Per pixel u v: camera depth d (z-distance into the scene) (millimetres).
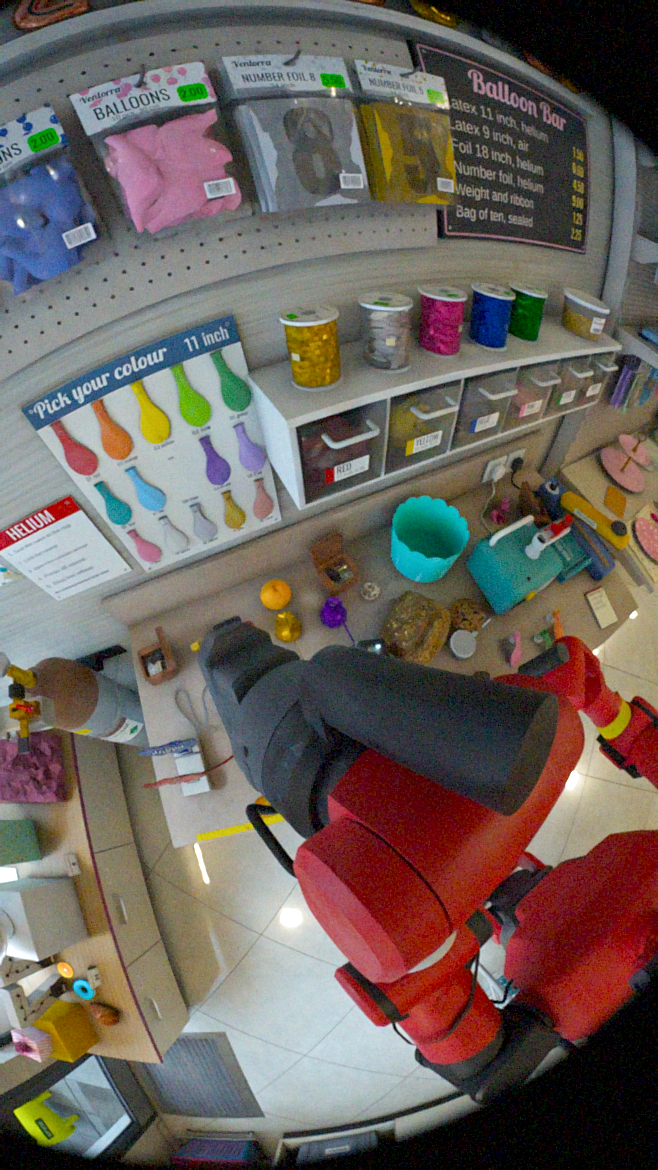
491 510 827
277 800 139
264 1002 770
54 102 123
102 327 390
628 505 671
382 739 95
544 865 334
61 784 1152
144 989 707
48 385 431
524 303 338
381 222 306
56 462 537
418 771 83
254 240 322
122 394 471
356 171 207
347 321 452
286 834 1251
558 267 334
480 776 60
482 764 61
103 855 1074
